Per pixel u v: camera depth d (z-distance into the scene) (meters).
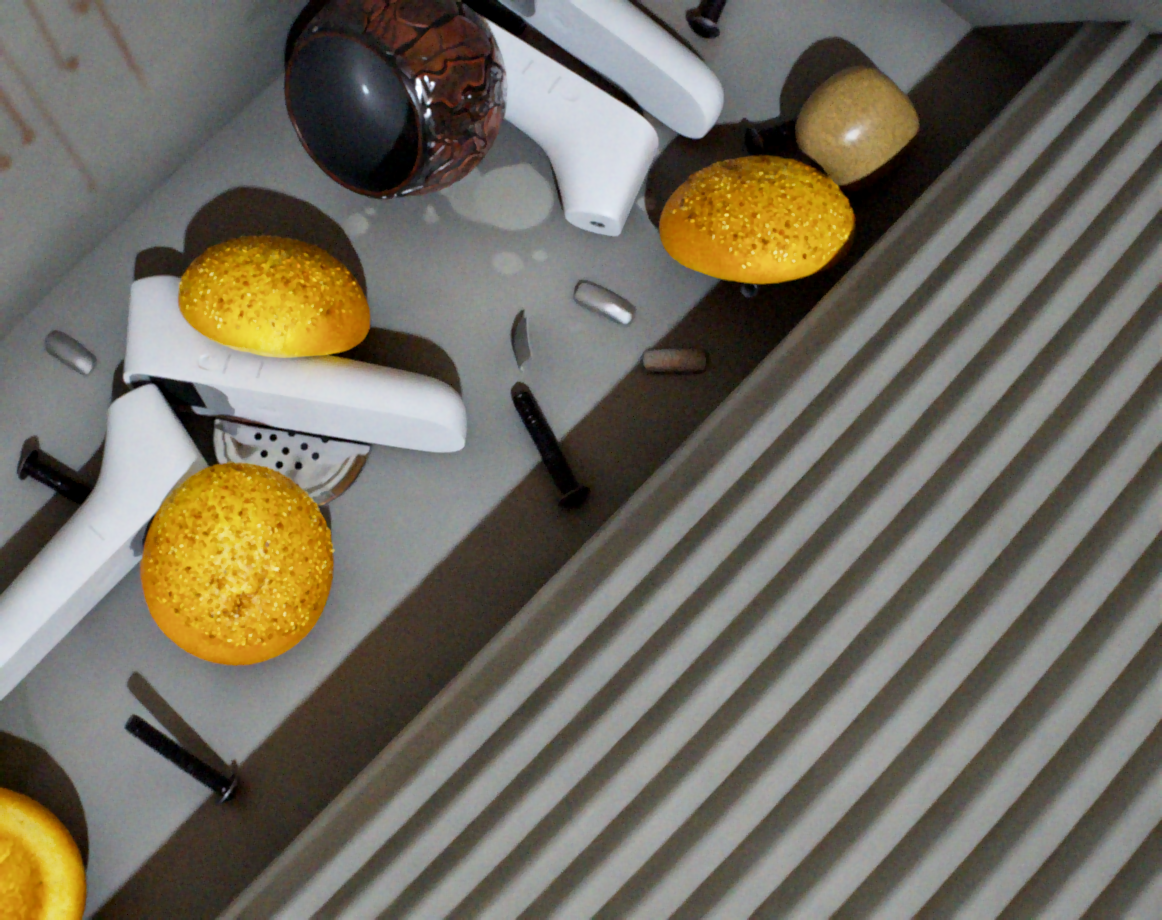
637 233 0.637
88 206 0.608
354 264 0.634
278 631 0.570
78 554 0.561
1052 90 0.573
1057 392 0.487
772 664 0.476
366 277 0.633
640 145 0.610
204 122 0.634
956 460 0.492
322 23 0.576
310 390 0.579
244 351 0.570
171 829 0.580
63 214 0.597
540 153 0.646
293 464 0.614
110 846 0.578
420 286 0.632
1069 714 0.419
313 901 0.491
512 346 0.626
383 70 0.636
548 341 0.626
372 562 0.605
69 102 0.543
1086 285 0.507
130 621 0.599
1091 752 0.408
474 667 0.529
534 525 0.608
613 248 0.636
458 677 0.530
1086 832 0.399
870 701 0.453
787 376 0.544
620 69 0.636
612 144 0.607
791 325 0.628
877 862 0.421
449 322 0.628
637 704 0.485
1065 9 0.599
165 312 0.594
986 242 0.535
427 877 0.482
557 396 0.621
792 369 0.545
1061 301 0.505
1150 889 0.376
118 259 0.636
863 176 0.618
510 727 0.504
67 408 0.620
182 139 0.630
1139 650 0.423
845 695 0.453
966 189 0.561
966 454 0.491
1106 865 0.387
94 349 0.626
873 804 0.433
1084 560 0.449
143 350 0.587
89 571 0.560
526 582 0.603
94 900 0.573
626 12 0.621
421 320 0.628
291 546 0.565
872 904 0.411
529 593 0.602
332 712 0.591
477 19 0.588
